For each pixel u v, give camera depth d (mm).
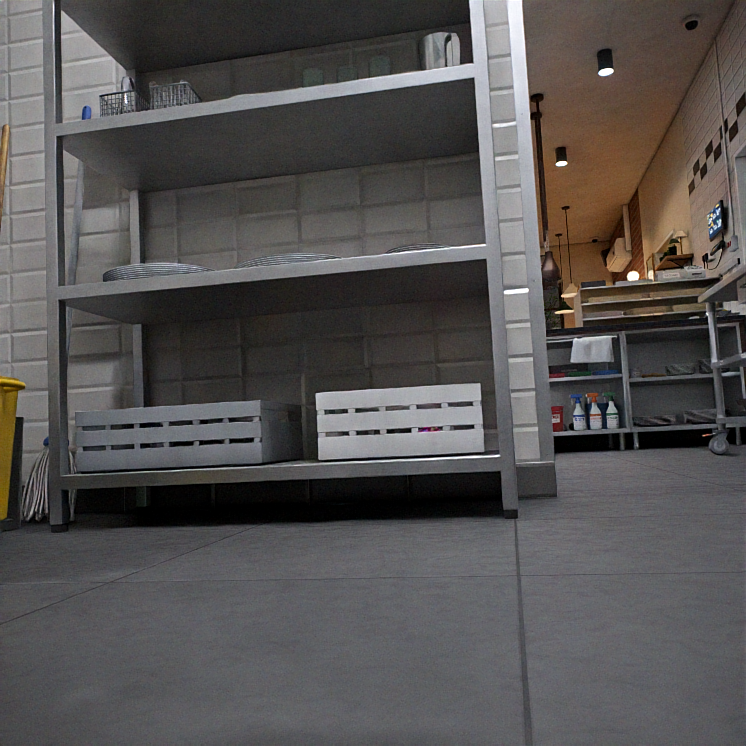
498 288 1627
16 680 631
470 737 464
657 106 6453
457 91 1737
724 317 5124
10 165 2431
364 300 2057
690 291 5621
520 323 2077
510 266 2095
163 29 2107
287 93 1757
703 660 588
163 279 1782
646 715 484
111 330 2316
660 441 5877
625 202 9208
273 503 2168
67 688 602
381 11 2074
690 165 6263
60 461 1798
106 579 1102
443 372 2108
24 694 593
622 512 1596
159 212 2316
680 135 6524
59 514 1787
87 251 2353
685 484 2209
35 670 657
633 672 569
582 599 816
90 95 2394
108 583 1068
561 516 1582
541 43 5293
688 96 6179
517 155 2115
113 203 2348
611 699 515
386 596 884
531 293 2076
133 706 552
